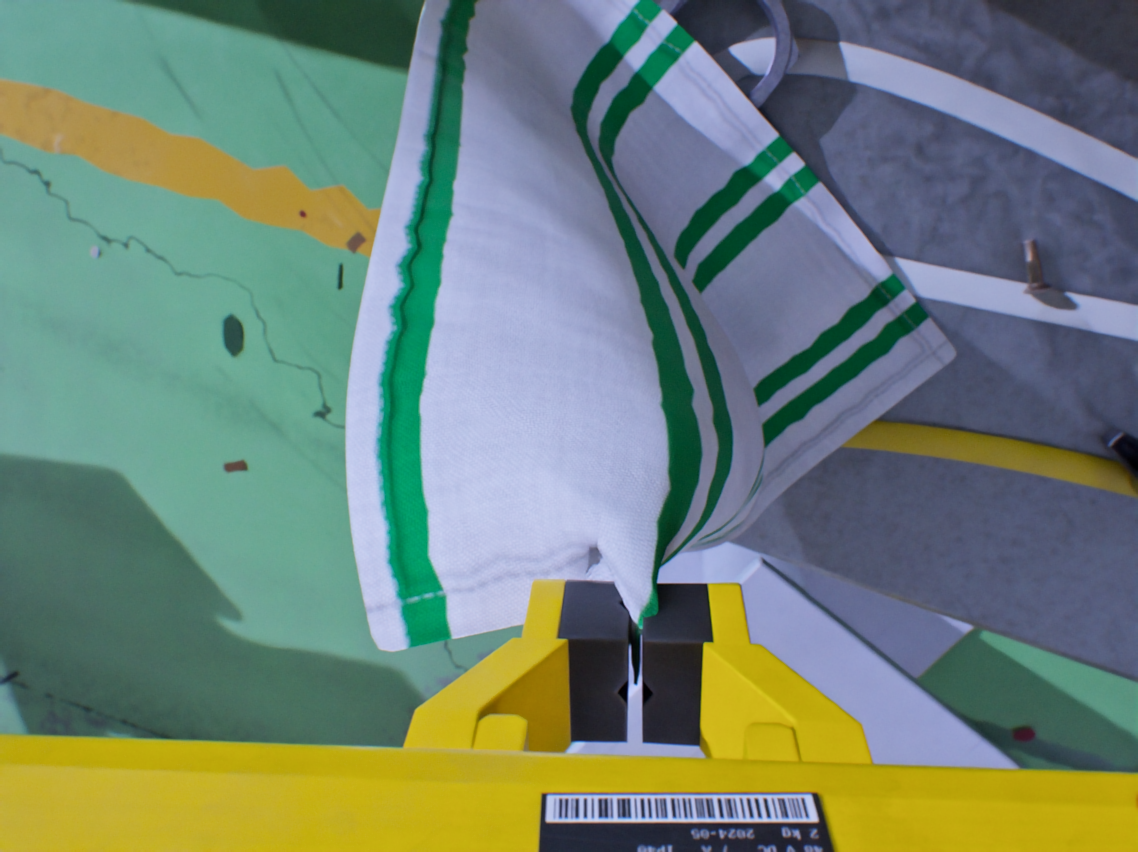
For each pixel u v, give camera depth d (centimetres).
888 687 63.2
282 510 129.2
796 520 42.0
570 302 20.2
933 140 37.1
